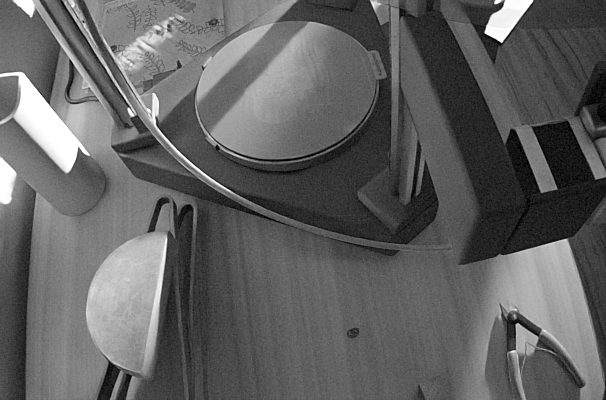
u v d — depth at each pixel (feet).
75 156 1.741
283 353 1.505
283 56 1.727
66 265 1.817
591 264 3.579
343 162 1.544
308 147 1.529
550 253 1.449
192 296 1.542
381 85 1.653
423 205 1.374
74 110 2.197
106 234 1.844
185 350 1.402
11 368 1.649
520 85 4.561
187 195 1.849
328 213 1.475
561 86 4.450
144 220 1.838
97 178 1.893
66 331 1.686
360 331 1.487
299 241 1.673
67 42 1.363
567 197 0.589
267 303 1.594
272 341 1.531
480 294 1.450
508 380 1.300
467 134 0.661
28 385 1.610
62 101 2.246
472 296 1.454
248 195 1.575
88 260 1.807
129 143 1.706
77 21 1.282
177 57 2.188
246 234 1.726
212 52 1.889
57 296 1.761
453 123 0.674
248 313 1.591
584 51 4.588
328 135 1.534
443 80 0.712
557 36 4.755
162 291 1.464
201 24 2.260
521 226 0.651
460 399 1.313
